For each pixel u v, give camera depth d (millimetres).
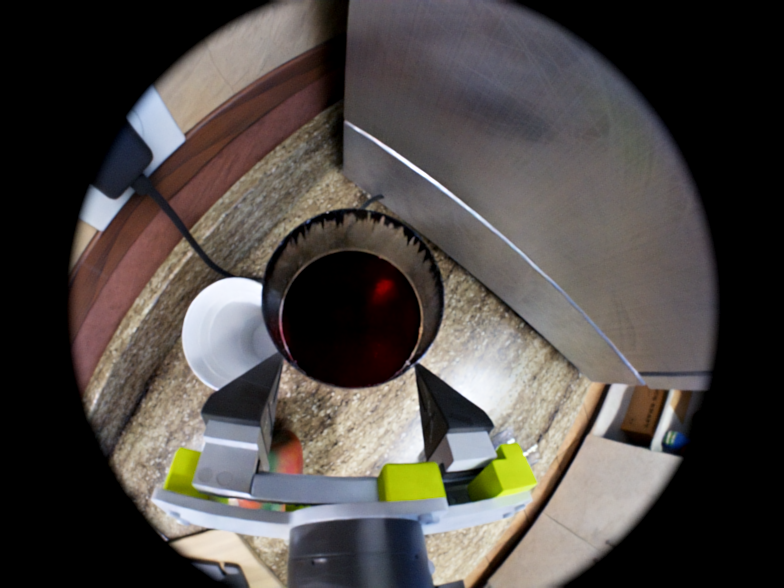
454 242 269
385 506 77
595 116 92
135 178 97
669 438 774
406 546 69
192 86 113
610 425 1197
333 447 261
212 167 180
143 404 227
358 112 192
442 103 143
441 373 294
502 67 102
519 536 1115
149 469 213
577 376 325
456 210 226
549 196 152
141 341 189
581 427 1290
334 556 61
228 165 194
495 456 108
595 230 146
